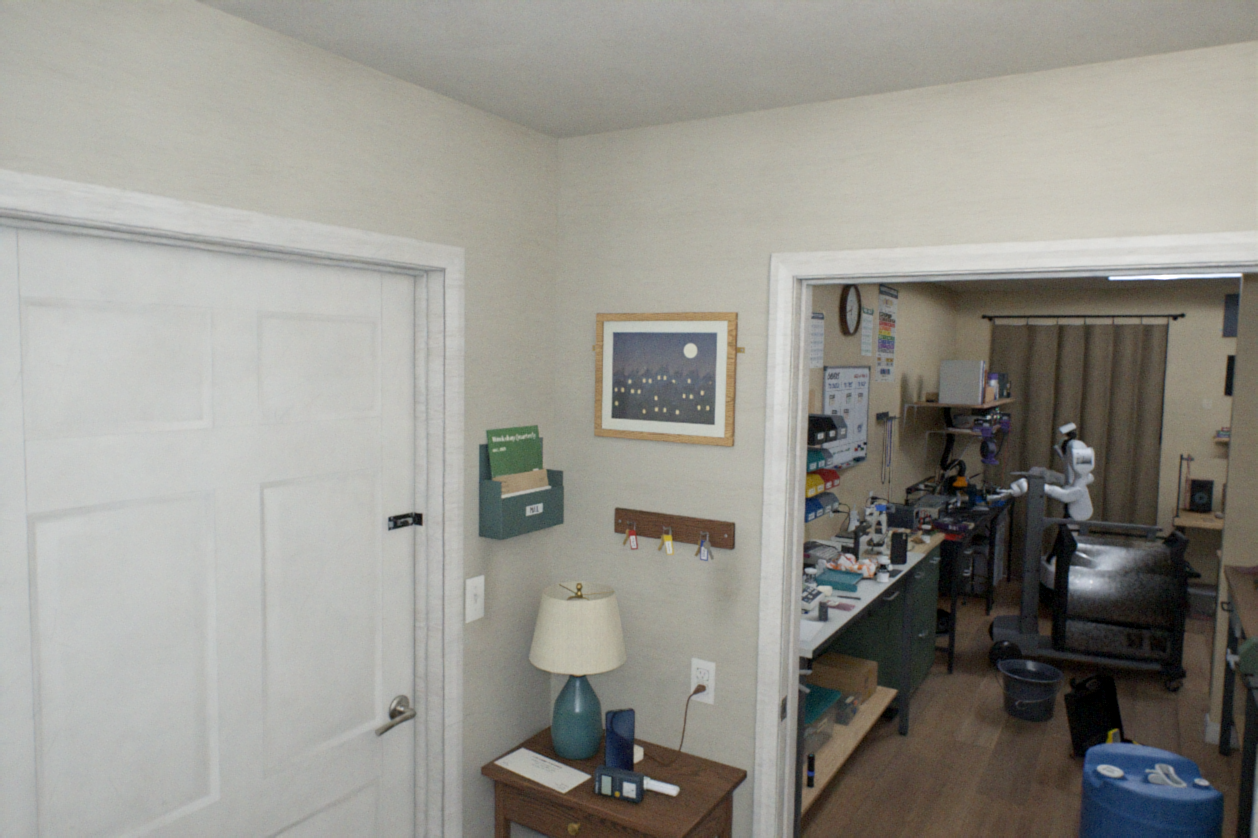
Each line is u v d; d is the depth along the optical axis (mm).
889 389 5636
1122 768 2569
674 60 1748
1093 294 6876
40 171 1304
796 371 2107
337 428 1913
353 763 2008
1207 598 6579
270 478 1774
